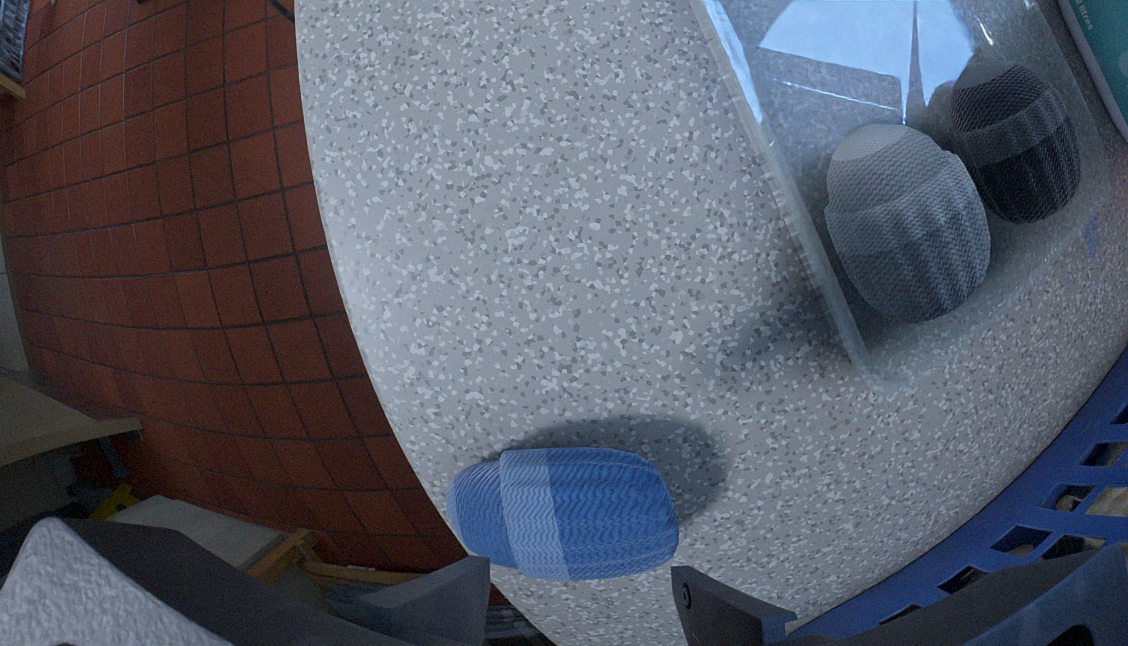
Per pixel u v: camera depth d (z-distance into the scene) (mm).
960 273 148
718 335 171
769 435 152
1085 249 205
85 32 855
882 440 153
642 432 148
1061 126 179
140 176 766
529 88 205
